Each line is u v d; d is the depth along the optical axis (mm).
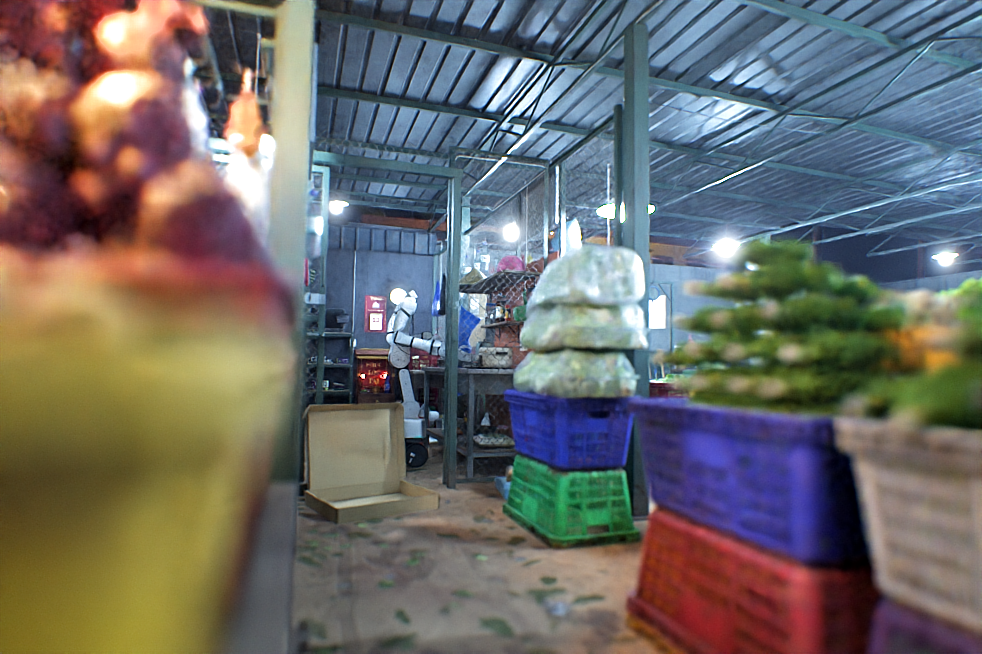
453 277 3711
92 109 680
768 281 1438
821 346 1306
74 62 788
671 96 4894
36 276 554
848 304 1433
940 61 4084
